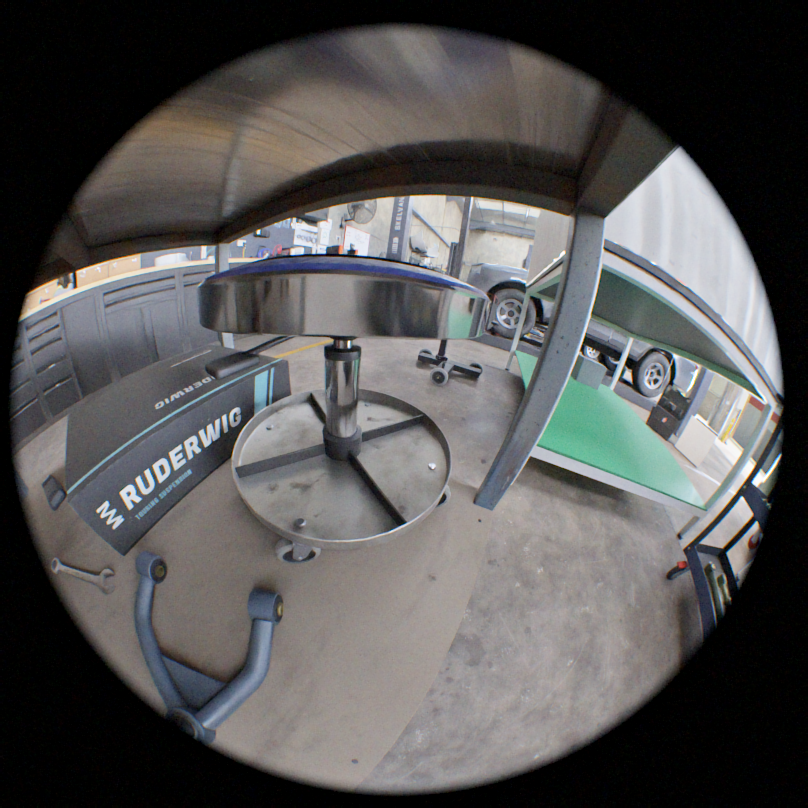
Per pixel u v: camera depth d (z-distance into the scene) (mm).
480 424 1153
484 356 2510
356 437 360
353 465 360
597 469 565
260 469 306
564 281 223
